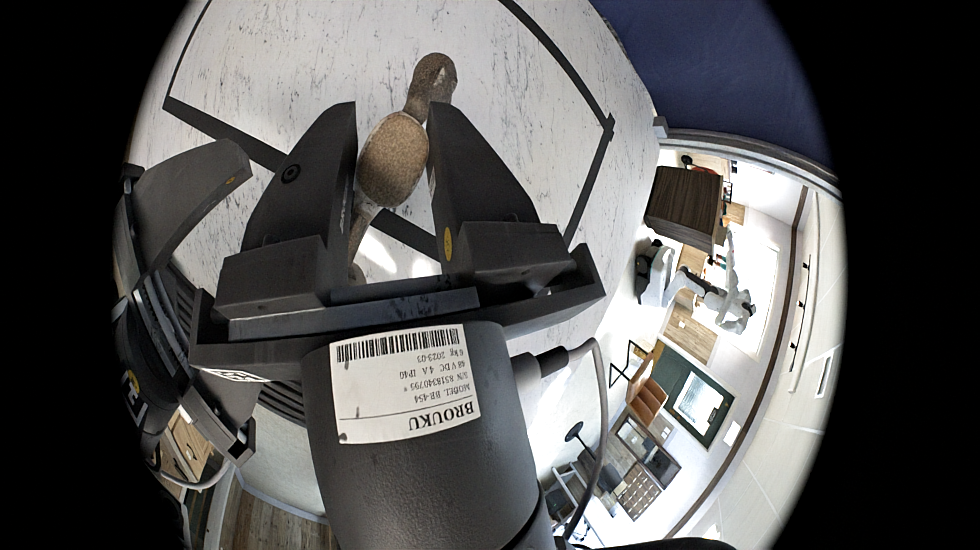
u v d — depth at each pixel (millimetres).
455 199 66
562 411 2273
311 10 113
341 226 62
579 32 250
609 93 309
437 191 80
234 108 107
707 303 1269
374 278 261
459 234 59
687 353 2434
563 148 308
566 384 497
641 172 401
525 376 59
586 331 462
